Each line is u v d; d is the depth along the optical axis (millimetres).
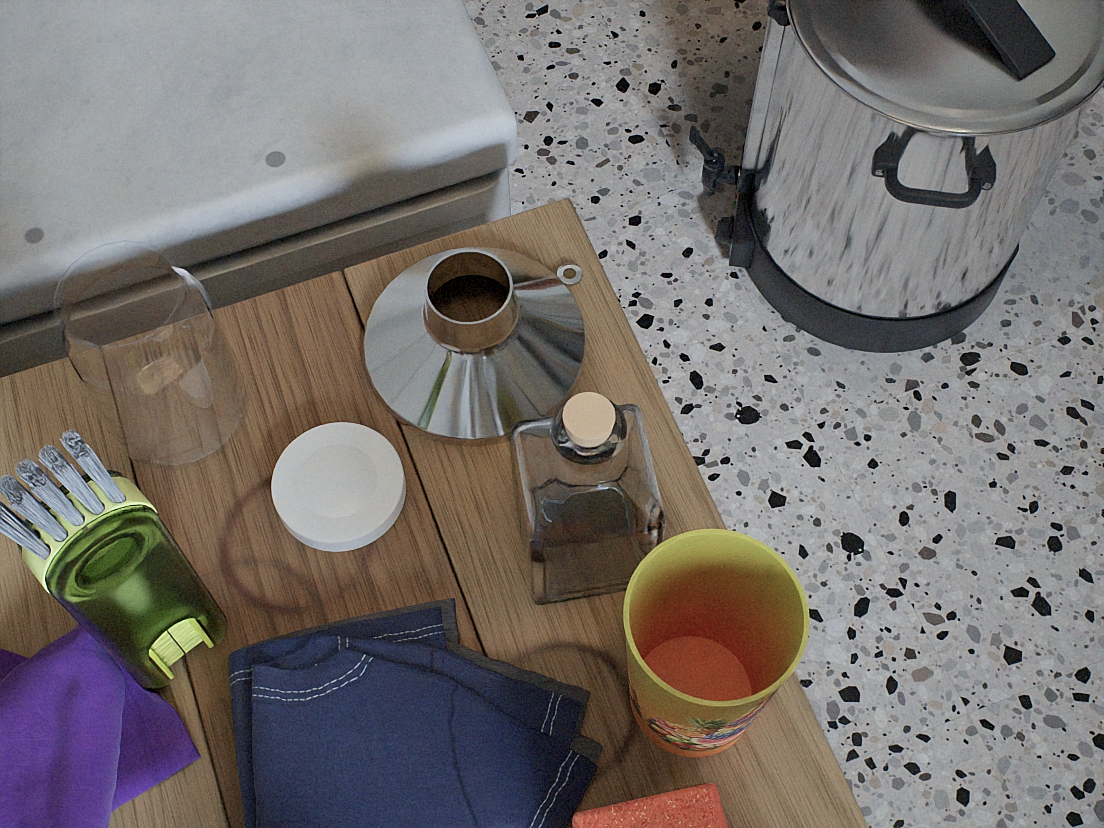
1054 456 1746
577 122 1989
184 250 910
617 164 1955
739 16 2078
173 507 763
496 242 841
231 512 761
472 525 757
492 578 743
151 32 957
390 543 753
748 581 648
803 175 1597
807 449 1752
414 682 694
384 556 749
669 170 1950
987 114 1417
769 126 1650
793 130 1569
